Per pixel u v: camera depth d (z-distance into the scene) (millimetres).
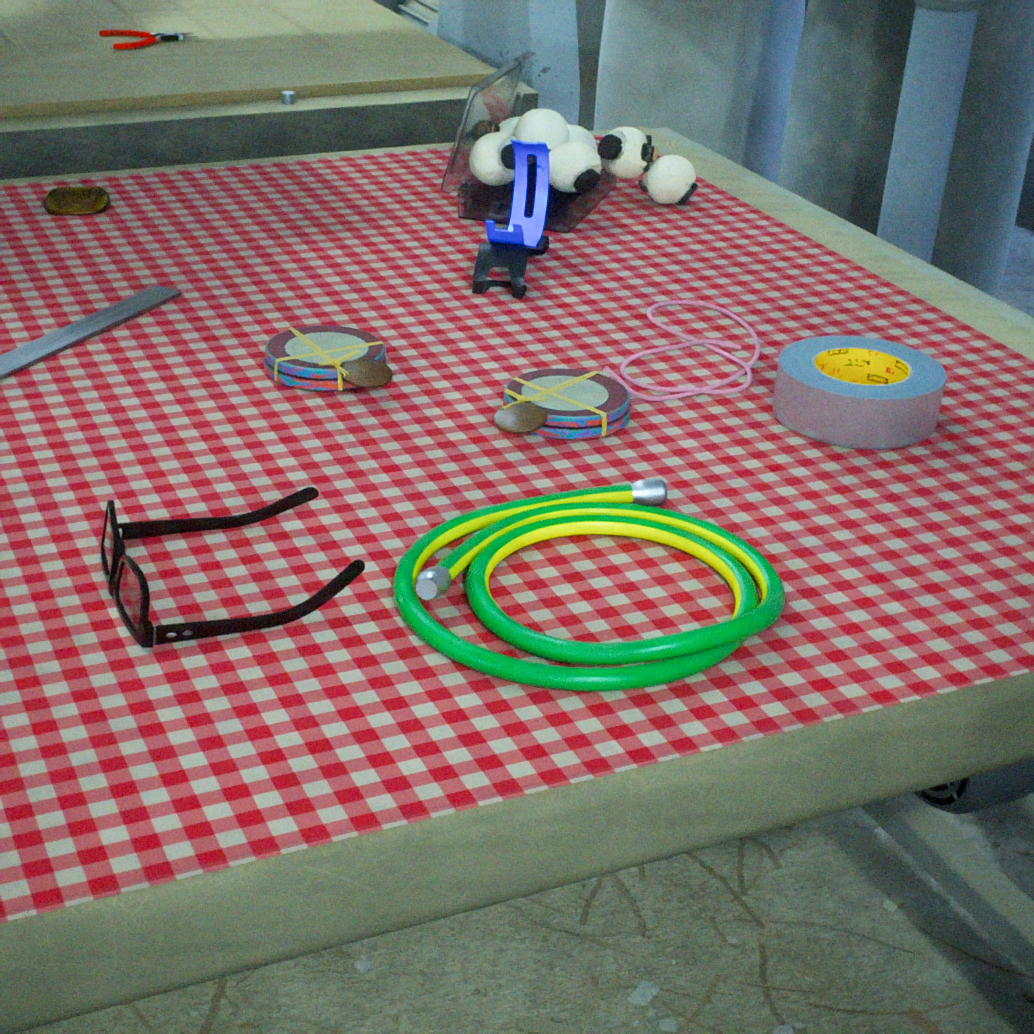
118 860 874
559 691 1027
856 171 3194
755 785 1016
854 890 2168
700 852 2224
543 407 1345
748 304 1630
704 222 1849
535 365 1476
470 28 2673
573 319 1577
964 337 1575
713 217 1866
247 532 1189
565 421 1332
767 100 3860
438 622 1092
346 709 1002
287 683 1024
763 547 1199
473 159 1812
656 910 2120
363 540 1185
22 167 2153
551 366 1475
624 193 1932
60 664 1032
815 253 1771
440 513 1225
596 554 1180
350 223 1800
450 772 951
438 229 1793
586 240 1780
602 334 1546
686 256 1747
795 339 1554
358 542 1182
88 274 1633
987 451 1355
